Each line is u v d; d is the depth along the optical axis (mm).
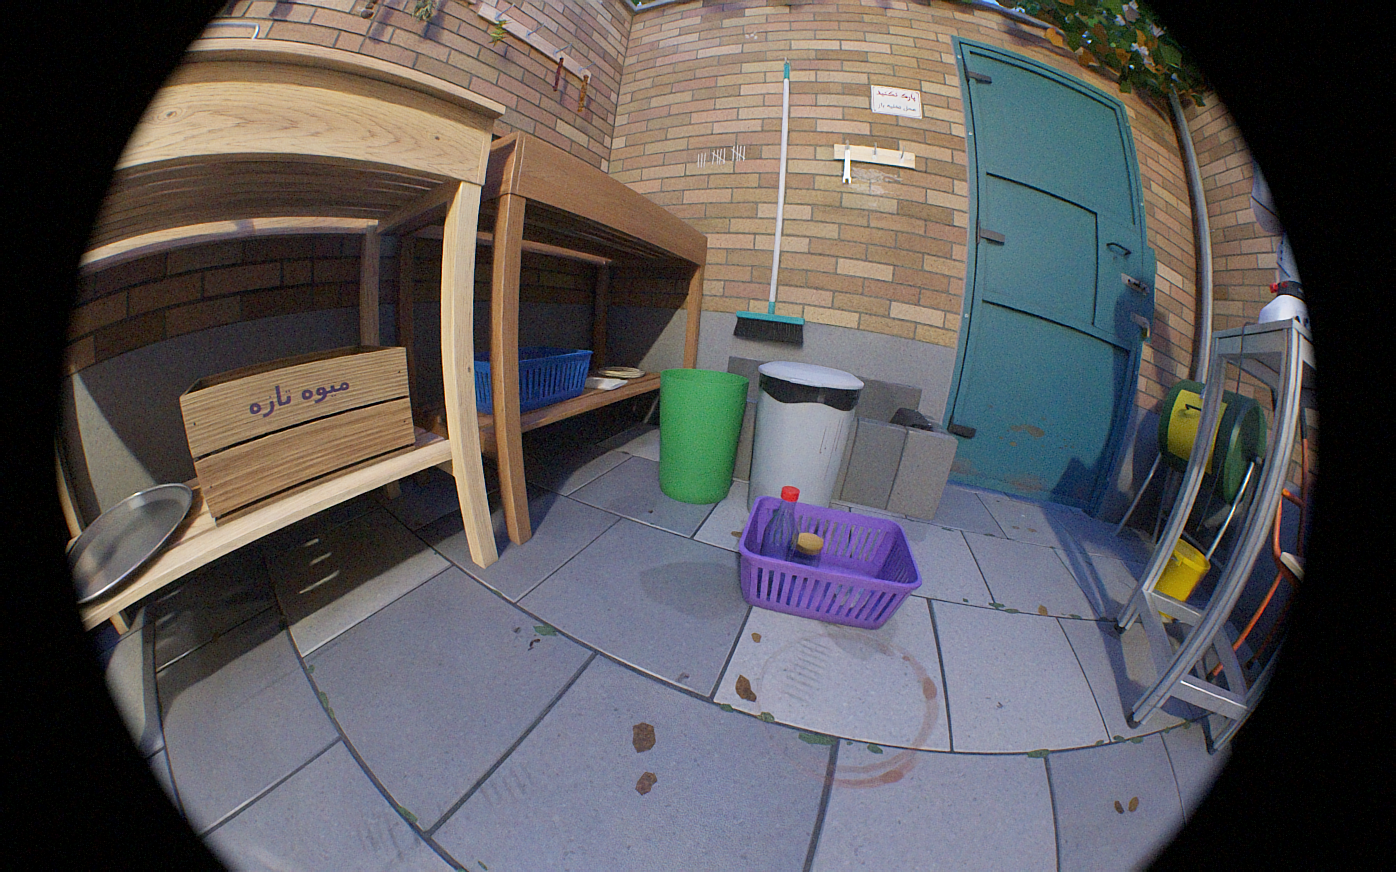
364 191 420
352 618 443
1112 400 865
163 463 218
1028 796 191
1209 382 215
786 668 517
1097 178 618
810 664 523
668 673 501
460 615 538
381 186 425
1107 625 438
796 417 828
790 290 1356
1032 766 234
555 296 1443
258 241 370
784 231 1295
